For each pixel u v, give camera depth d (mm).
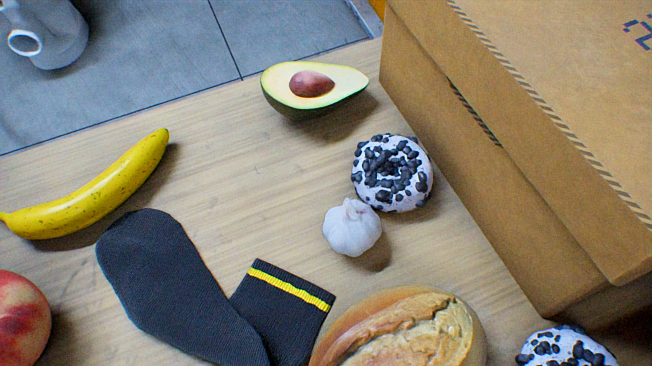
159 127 497
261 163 470
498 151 347
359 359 303
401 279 405
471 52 320
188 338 370
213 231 434
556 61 294
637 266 251
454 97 378
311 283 401
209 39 1795
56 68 1742
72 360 379
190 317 383
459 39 327
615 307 387
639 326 379
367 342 310
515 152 316
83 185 463
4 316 327
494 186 372
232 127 494
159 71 1717
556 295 350
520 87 286
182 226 437
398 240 424
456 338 308
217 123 498
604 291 394
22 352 336
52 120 1615
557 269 336
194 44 1783
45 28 1606
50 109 1641
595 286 310
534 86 284
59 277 415
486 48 302
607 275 276
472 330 319
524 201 341
